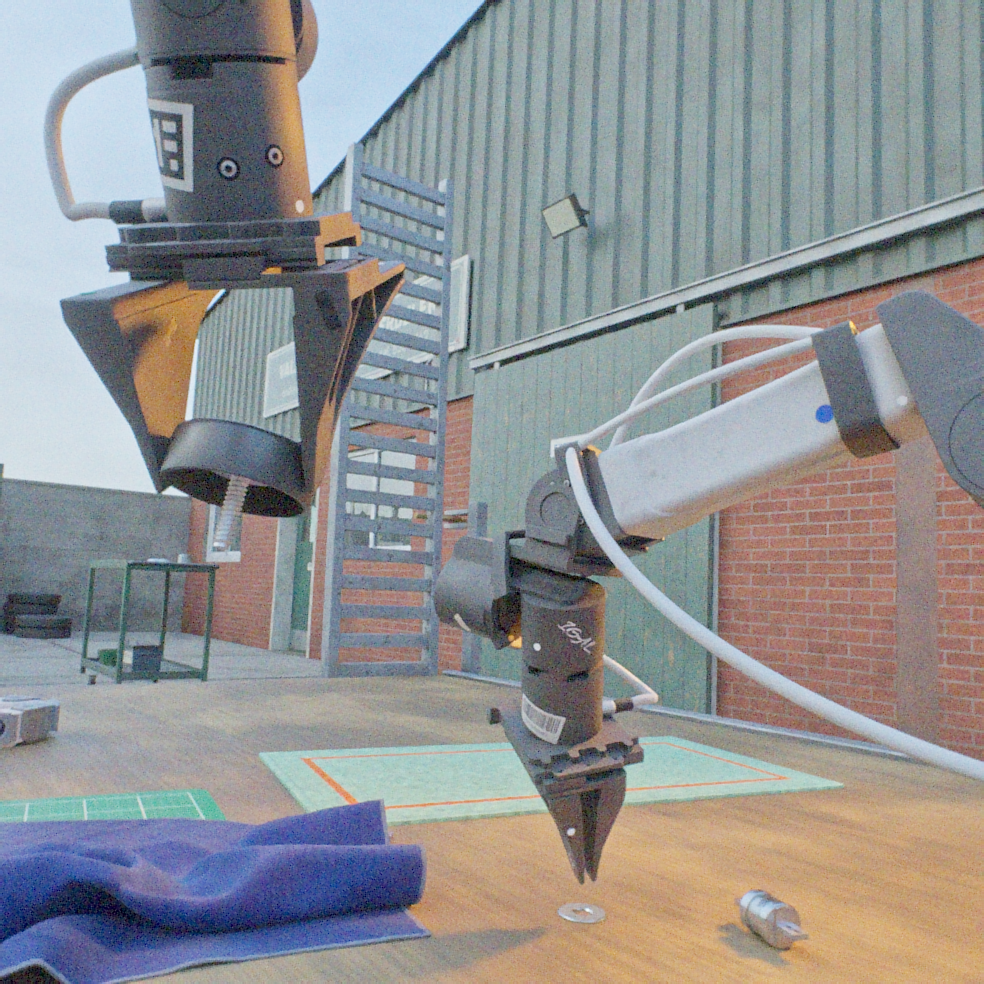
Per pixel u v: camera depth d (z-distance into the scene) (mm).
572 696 560
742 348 4648
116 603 11384
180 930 542
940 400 411
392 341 2276
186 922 524
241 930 547
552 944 550
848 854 780
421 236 2363
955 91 3838
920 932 598
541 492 546
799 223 4430
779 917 558
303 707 1562
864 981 516
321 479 336
